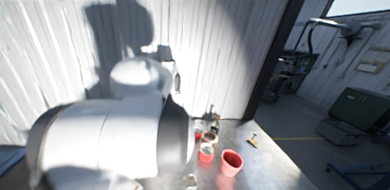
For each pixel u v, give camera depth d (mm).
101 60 748
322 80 4061
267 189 592
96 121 142
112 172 135
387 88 2044
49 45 675
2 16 584
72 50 686
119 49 716
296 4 736
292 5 735
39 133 138
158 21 695
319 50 4189
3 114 801
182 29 729
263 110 3271
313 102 4265
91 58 729
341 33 3409
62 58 714
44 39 662
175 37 746
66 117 147
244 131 968
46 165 133
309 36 3041
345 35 3328
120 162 135
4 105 791
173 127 147
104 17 654
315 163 1892
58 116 150
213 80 916
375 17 3063
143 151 136
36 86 749
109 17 656
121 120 144
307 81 4503
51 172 133
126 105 162
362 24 3064
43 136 136
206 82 916
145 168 142
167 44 747
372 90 3053
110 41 708
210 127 906
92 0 612
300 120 3045
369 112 2797
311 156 2012
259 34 800
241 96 1021
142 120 147
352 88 3076
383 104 2621
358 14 3335
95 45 707
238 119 1129
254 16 734
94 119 143
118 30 672
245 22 761
